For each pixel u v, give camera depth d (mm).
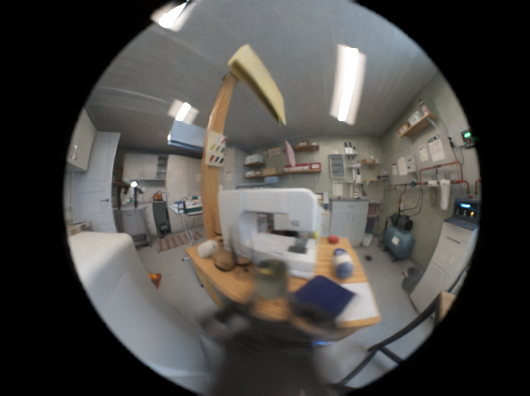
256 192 305
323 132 1657
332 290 159
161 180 1579
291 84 660
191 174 2147
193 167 2183
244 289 199
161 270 531
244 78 200
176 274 618
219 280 216
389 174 1035
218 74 408
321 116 1182
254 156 2168
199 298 458
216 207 577
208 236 552
